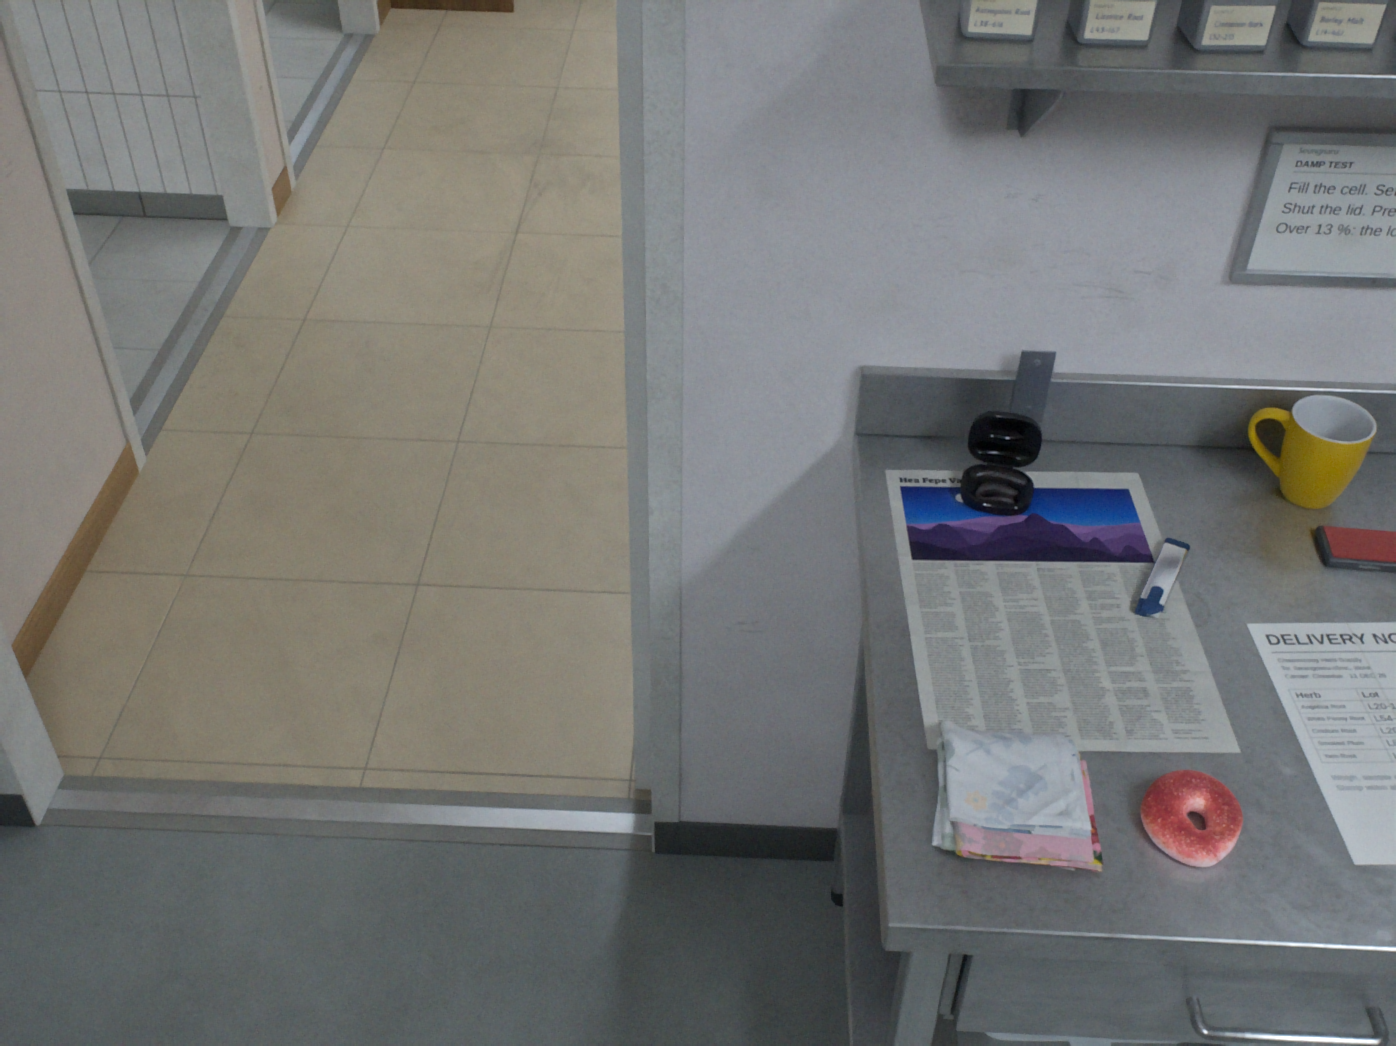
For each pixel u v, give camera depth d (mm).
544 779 2414
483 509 2945
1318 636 1484
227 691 2554
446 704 2538
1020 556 1572
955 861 1265
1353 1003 1287
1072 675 1437
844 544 1875
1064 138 1505
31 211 2540
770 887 2258
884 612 1503
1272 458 1649
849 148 1522
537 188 3996
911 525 1609
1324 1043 1262
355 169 4062
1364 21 1266
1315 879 1257
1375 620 1505
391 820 2341
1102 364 1681
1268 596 1531
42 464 2611
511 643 2655
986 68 1253
